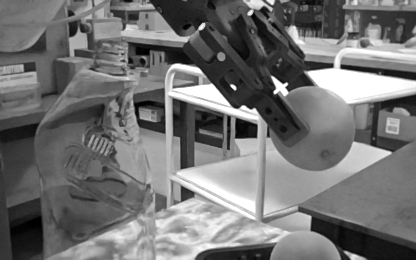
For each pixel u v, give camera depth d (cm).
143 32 470.5
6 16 47.8
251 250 52.0
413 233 70.5
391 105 315.8
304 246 46.9
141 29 497.1
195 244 63.6
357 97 172.7
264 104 37.7
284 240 48.7
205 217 71.0
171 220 70.1
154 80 242.8
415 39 356.6
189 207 74.2
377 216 75.6
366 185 87.4
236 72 35.8
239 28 39.5
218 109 160.6
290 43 46.0
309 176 188.8
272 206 163.0
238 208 162.4
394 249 72.1
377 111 305.0
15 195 258.8
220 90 36.7
